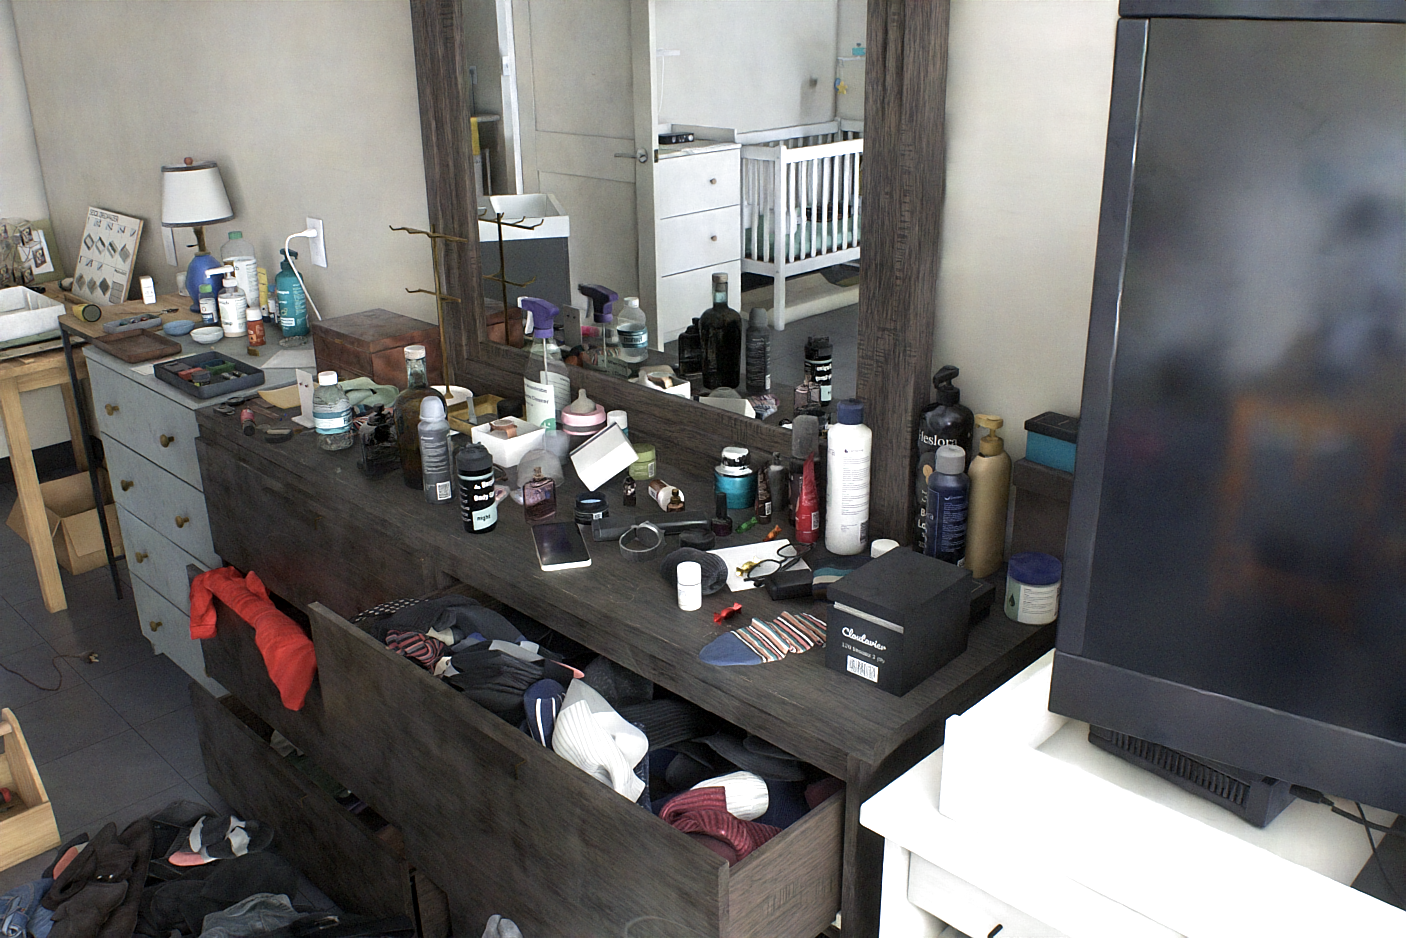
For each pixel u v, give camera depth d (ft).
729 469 6.314
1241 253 3.147
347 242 9.339
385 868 6.820
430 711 5.073
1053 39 4.904
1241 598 3.439
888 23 5.165
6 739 8.419
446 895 7.064
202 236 10.419
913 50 5.086
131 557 10.178
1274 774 3.537
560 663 5.381
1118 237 3.307
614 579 5.637
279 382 8.602
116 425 9.523
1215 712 3.582
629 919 4.516
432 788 5.399
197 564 9.054
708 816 4.354
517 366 7.843
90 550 12.009
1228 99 3.046
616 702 5.533
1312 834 3.928
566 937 5.599
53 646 10.814
